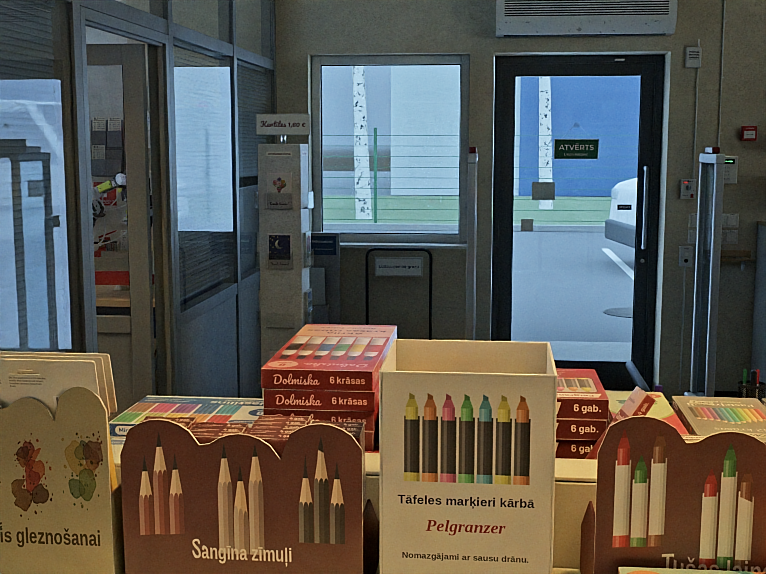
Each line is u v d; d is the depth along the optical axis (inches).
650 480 31.21
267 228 192.03
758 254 248.38
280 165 190.20
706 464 30.96
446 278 259.36
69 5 132.54
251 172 240.56
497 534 31.97
